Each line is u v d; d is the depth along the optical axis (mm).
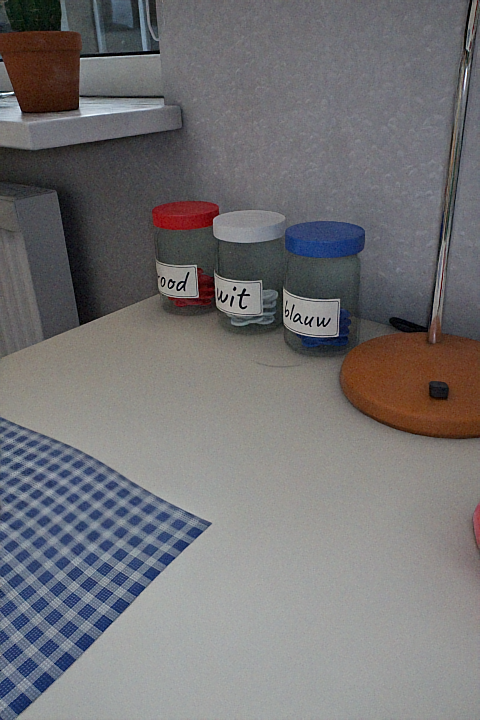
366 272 596
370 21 502
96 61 869
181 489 378
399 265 569
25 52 599
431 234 538
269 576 312
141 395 487
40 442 430
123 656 273
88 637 282
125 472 396
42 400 485
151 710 250
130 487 381
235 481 384
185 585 309
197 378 510
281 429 435
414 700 250
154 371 524
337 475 385
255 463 400
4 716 249
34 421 457
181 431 437
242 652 273
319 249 490
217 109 638
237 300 568
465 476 380
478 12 399
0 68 1024
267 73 583
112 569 320
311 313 516
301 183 605
